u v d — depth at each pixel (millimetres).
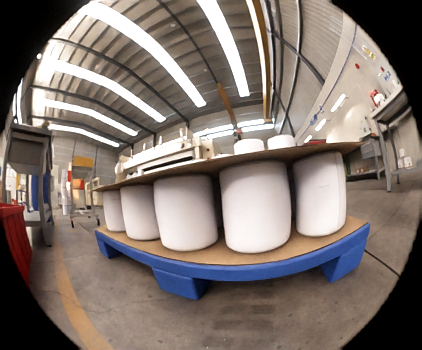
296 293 172
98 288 161
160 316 153
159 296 247
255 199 270
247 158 265
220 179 349
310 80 2779
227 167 316
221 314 178
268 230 257
